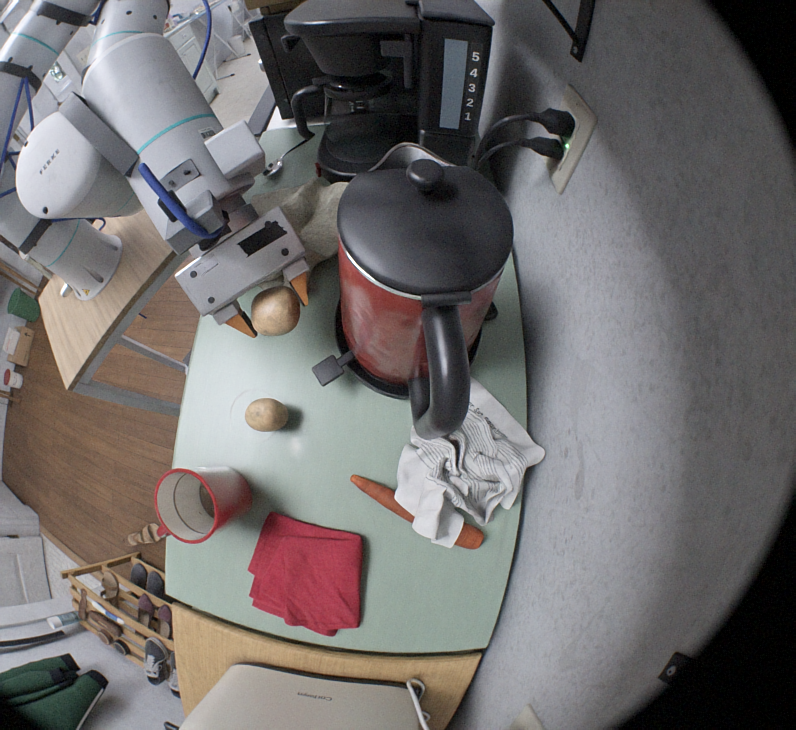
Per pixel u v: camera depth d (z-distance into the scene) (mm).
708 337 80
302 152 540
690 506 63
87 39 966
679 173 89
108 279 517
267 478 345
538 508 266
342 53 277
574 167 226
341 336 376
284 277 397
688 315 99
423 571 274
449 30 200
